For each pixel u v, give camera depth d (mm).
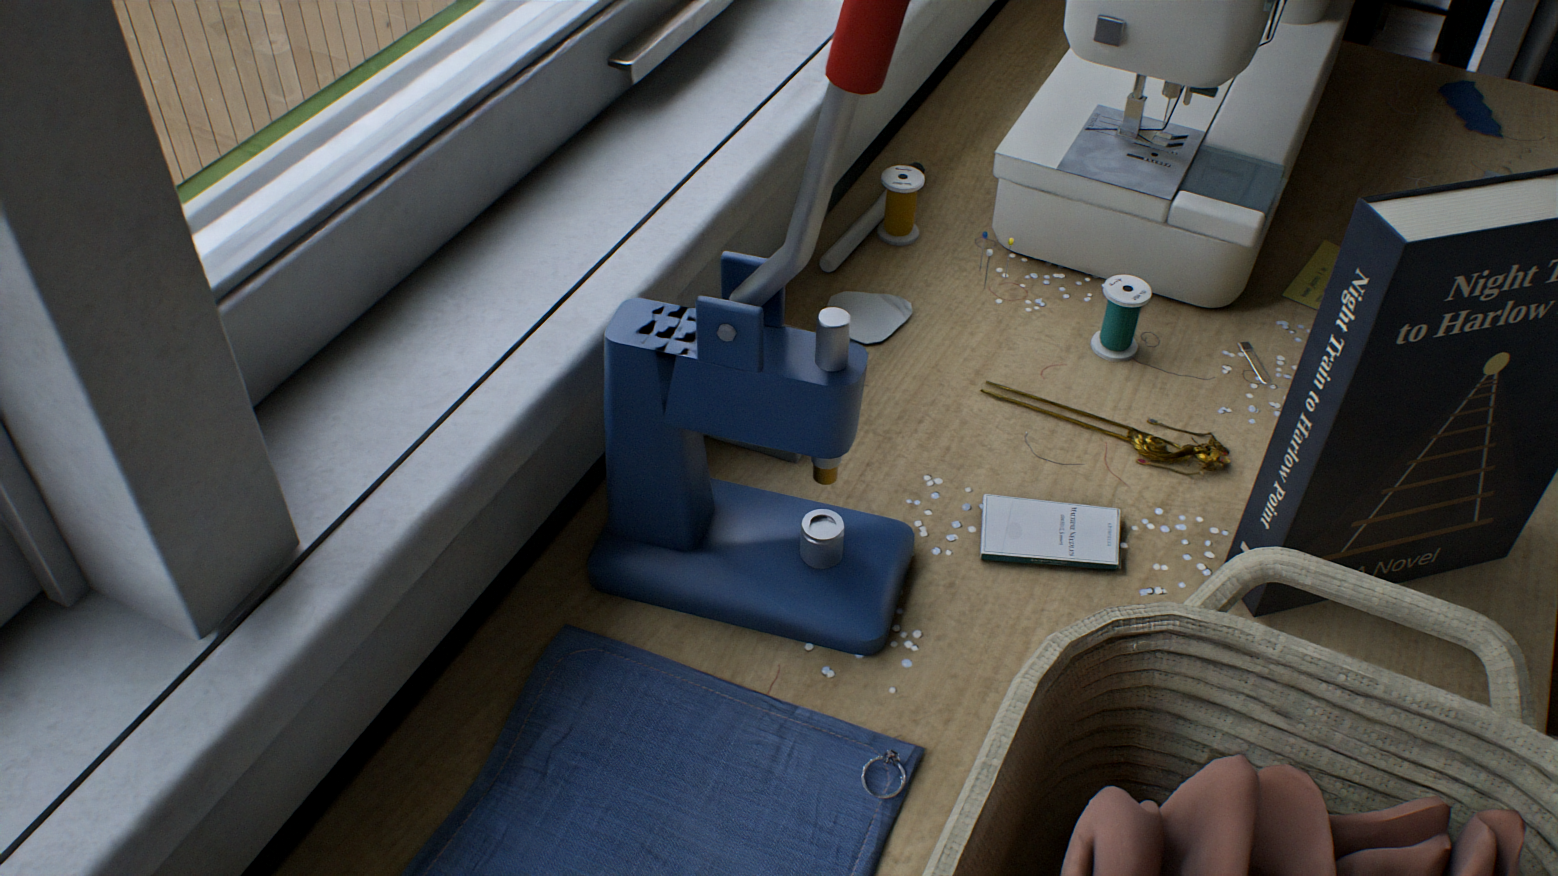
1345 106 1068
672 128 804
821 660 661
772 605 664
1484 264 543
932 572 704
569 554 708
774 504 710
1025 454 769
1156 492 749
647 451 644
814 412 595
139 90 410
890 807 600
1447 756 472
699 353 587
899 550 691
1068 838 568
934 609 686
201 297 462
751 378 592
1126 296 803
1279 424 629
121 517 479
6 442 478
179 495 484
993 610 686
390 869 575
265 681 508
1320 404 595
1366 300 550
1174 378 820
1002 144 866
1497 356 589
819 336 580
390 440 604
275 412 616
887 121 1008
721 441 773
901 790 605
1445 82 1102
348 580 545
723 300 568
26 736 487
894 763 616
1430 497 653
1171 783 540
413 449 605
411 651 629
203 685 506
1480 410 614
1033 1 1191
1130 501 744
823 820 595
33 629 523
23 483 491
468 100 696
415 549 568
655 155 781
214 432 490
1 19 360
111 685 504
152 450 465
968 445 774
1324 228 942
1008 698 463
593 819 591
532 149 756
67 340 416
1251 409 801
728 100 829
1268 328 858
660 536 682
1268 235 934
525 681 648
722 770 613
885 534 696
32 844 456
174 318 454
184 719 494
